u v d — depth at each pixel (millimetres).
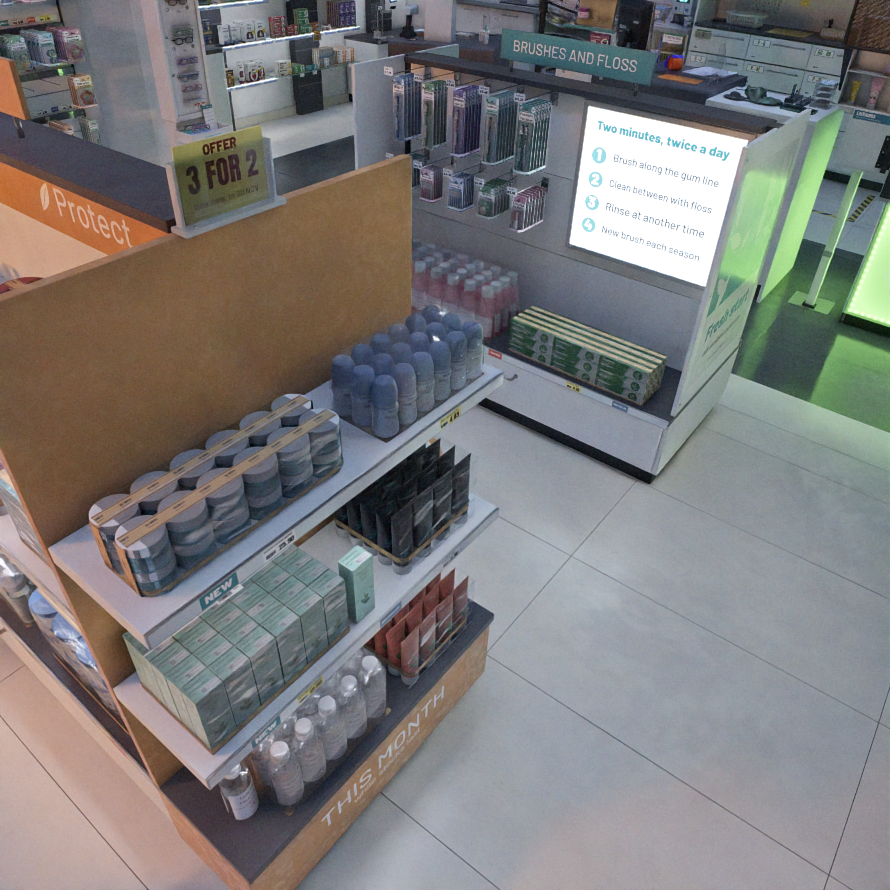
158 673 1081
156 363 1017
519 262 2963
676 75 3917
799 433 3007
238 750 1131
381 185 1242
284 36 6058
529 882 1614
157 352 1011
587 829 1712
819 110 3544
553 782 1802
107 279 904
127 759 1554
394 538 1362
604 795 1779
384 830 1696
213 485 968
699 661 2101
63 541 1002
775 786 1806
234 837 1361
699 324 2278
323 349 1296
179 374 1058
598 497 2652
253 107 6363
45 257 1430
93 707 1563
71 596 1059
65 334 888
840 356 3527
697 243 2435
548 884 1612
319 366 1306
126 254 914
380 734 1542
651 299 2671
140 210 1035
